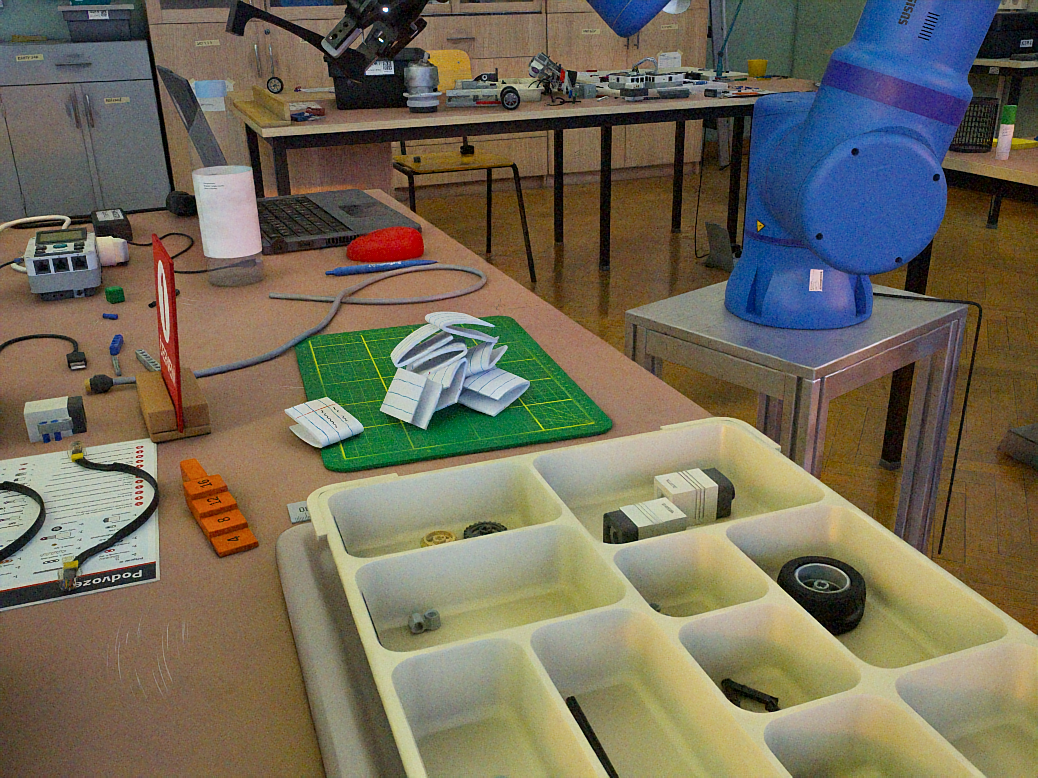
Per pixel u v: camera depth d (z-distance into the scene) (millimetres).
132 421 768
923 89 999
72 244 1109
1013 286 3549
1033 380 2706
